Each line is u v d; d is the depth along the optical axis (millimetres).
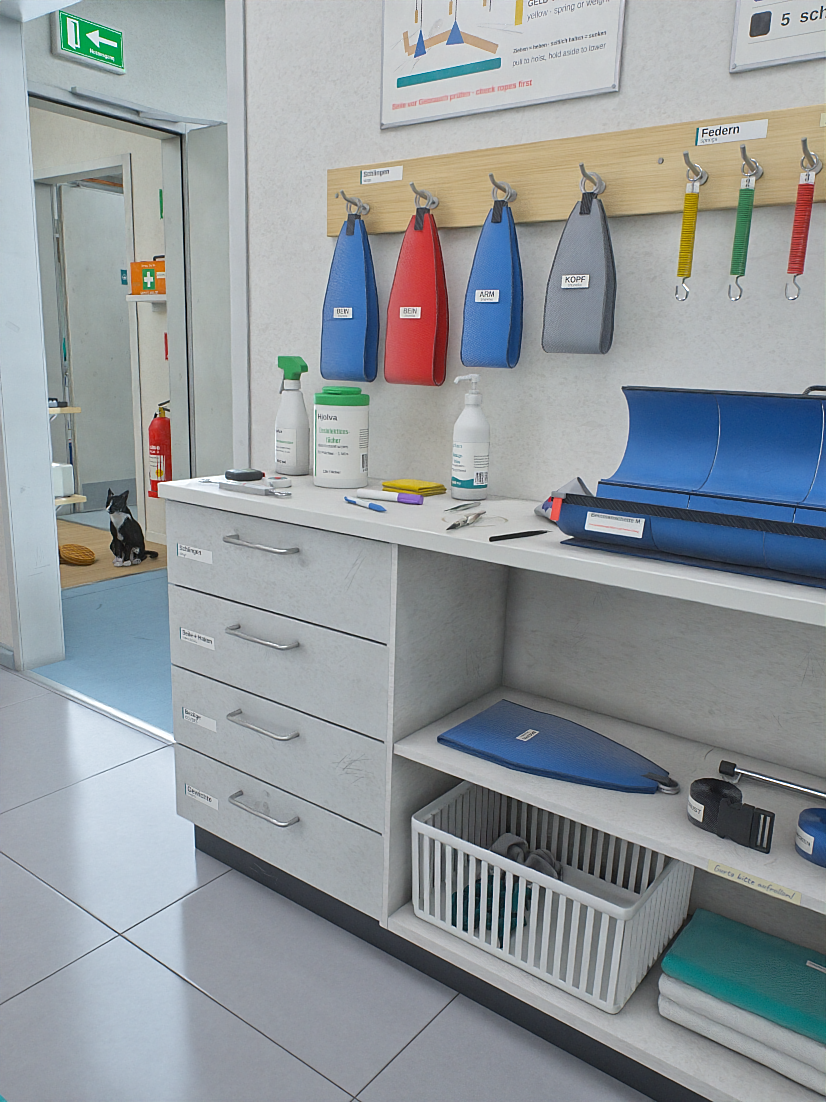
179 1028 1471
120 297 5844
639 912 1331
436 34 1633
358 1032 1475
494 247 1563
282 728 1667
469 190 1633
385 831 1546
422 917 1573
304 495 1652
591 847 1723
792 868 1167
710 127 1358
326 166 1854
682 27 1378
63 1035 1449
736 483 1314
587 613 1640
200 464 4293
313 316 1949
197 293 4095
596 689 1656
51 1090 1341
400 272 1694
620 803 1323
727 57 1346
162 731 2593
